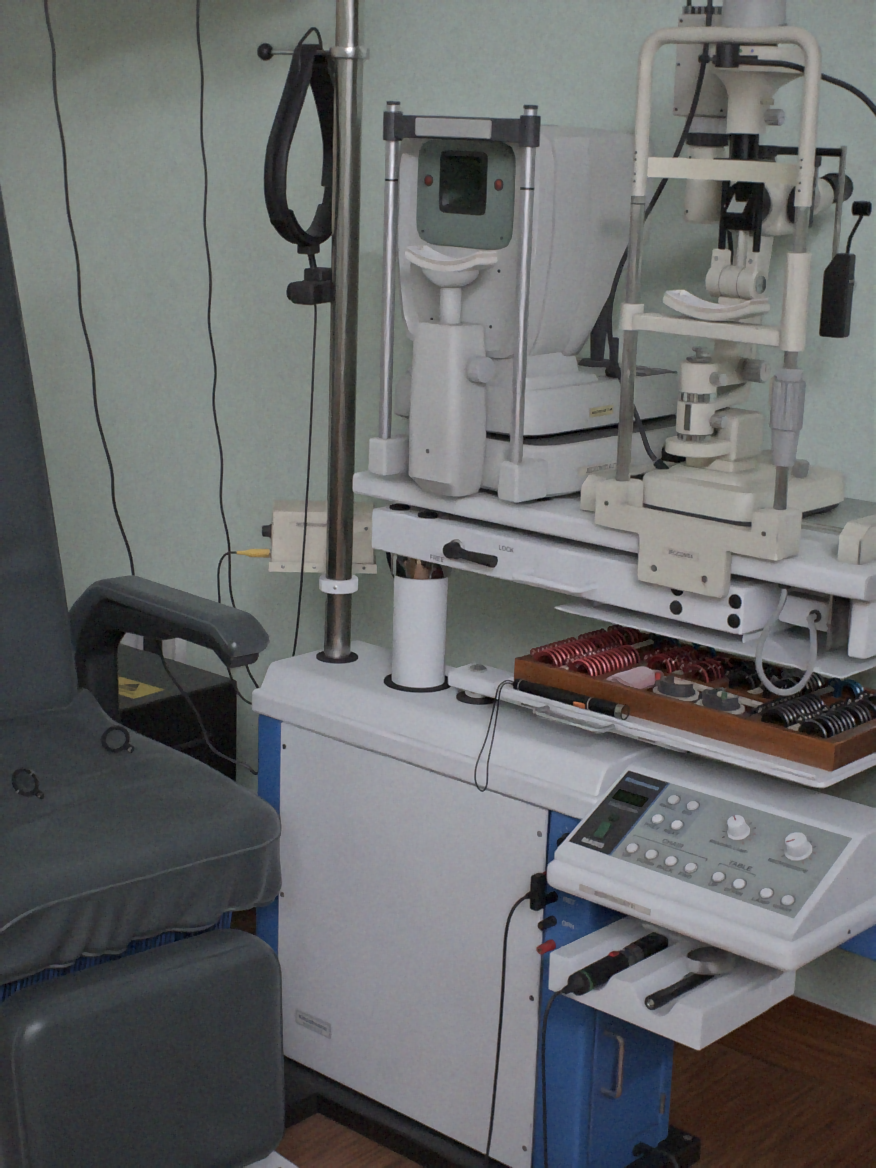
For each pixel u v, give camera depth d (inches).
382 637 128.99
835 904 81.71
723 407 89.03
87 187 142.48
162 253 137.96
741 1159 101.71
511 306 93.19
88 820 88.98
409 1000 100.47
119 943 86.92
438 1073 99.85
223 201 132.80
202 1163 88.56
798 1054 110.62
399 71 120.13
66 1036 83.05
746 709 90.55
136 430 143.06
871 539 82.88
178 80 133.96
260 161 129.73
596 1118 95.09
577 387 96.01
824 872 81.51
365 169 123.37
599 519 88.51
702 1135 104.00
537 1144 95.92
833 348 102.58
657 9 106.68
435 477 93.23
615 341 98.93
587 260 94.28
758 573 83.91
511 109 114.66
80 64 140.81
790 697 88.53
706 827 85.76
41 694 103.16
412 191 96.32
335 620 105.04
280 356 131.39
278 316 130.91
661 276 109.29
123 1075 85.19
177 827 89.18
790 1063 111.10
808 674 82.76
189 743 124.73
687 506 89.25
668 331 85.01
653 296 109.88
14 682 102.08
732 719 86.63
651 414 100.70
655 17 106.85
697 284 107.74
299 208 127.93
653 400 100.64
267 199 98.88
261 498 134.94
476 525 96.54
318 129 125.62
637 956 88.74
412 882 98.93
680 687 89.57
